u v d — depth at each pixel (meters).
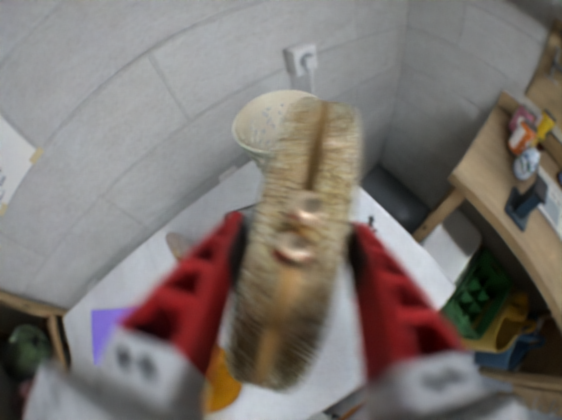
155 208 0.594
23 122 0.208
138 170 0.477
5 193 0.236
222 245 0.072
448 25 0.438
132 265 0.509
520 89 0.339
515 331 0.510
